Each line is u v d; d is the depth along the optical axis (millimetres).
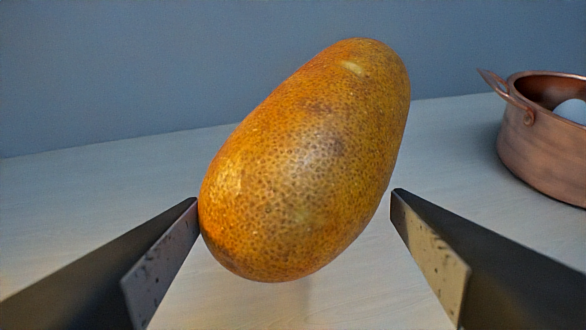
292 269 104
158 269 86
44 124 403
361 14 425
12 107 380
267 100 128
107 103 411
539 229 269
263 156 105
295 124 110
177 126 453
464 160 369
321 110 113
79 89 392
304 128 109
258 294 231
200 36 395
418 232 96
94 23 355
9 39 337
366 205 111
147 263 80
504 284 58
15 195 338
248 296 230
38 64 362
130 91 410
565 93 382
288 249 100
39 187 351
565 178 281
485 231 81
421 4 435
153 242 88
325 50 146
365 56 133
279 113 116
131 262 76
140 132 445
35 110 390
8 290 229
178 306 223
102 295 63
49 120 402
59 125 410
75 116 409
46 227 293
